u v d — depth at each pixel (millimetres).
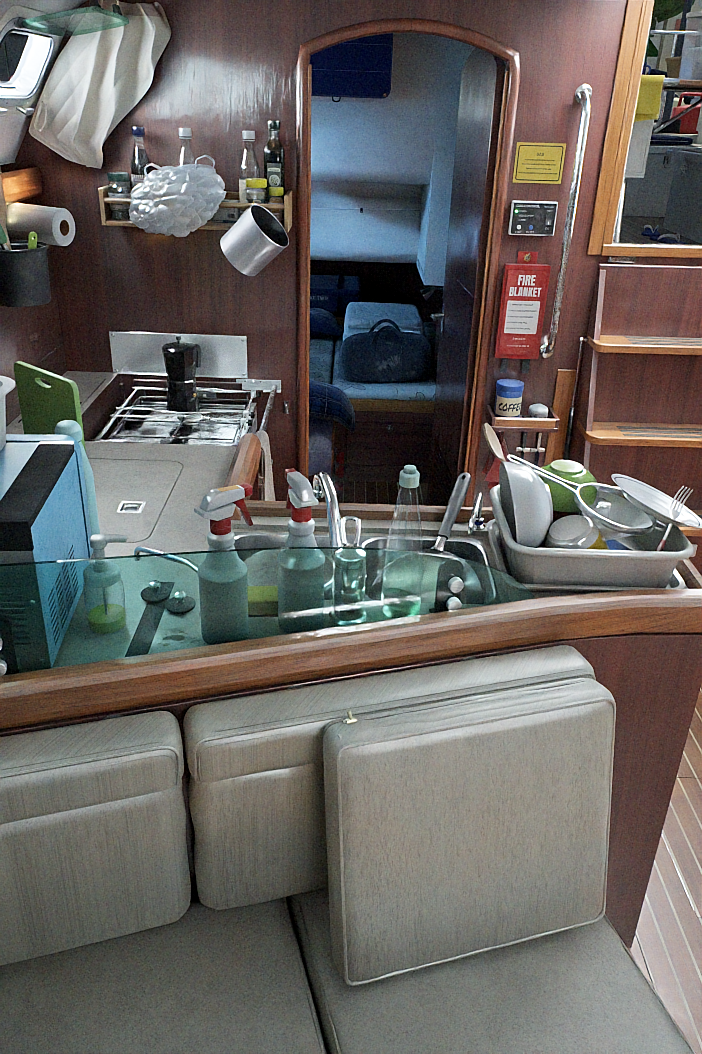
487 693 1336
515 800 1303
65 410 1699
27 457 1380
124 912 1345
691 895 2048
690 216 4494
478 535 1792
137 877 1321
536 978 1366
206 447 2164
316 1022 1300
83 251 2549
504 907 1351
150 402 2680
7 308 2232
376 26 2270
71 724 1269
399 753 1227
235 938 1408
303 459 2840
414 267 5870
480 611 1430
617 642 1522
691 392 2662
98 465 2037
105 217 2360
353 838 1240
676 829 2232
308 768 1335
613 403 2679
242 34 2292
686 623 1509
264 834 1359
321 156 3162
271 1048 1252
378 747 1219
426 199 3380
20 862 1235
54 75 2295
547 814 1329
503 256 2550
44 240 2268
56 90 2315
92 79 2307
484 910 1340
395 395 4022
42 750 1196
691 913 2003
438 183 3203
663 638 1527
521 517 1517
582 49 2306
